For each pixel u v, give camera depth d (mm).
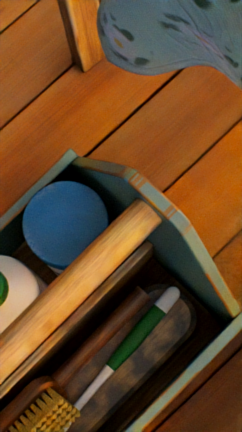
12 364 560
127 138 843
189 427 786
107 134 845
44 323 561
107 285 719
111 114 848
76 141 844
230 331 699
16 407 696
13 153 843
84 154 841
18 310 646
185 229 566
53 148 843
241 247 818
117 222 575
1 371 558
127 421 777
